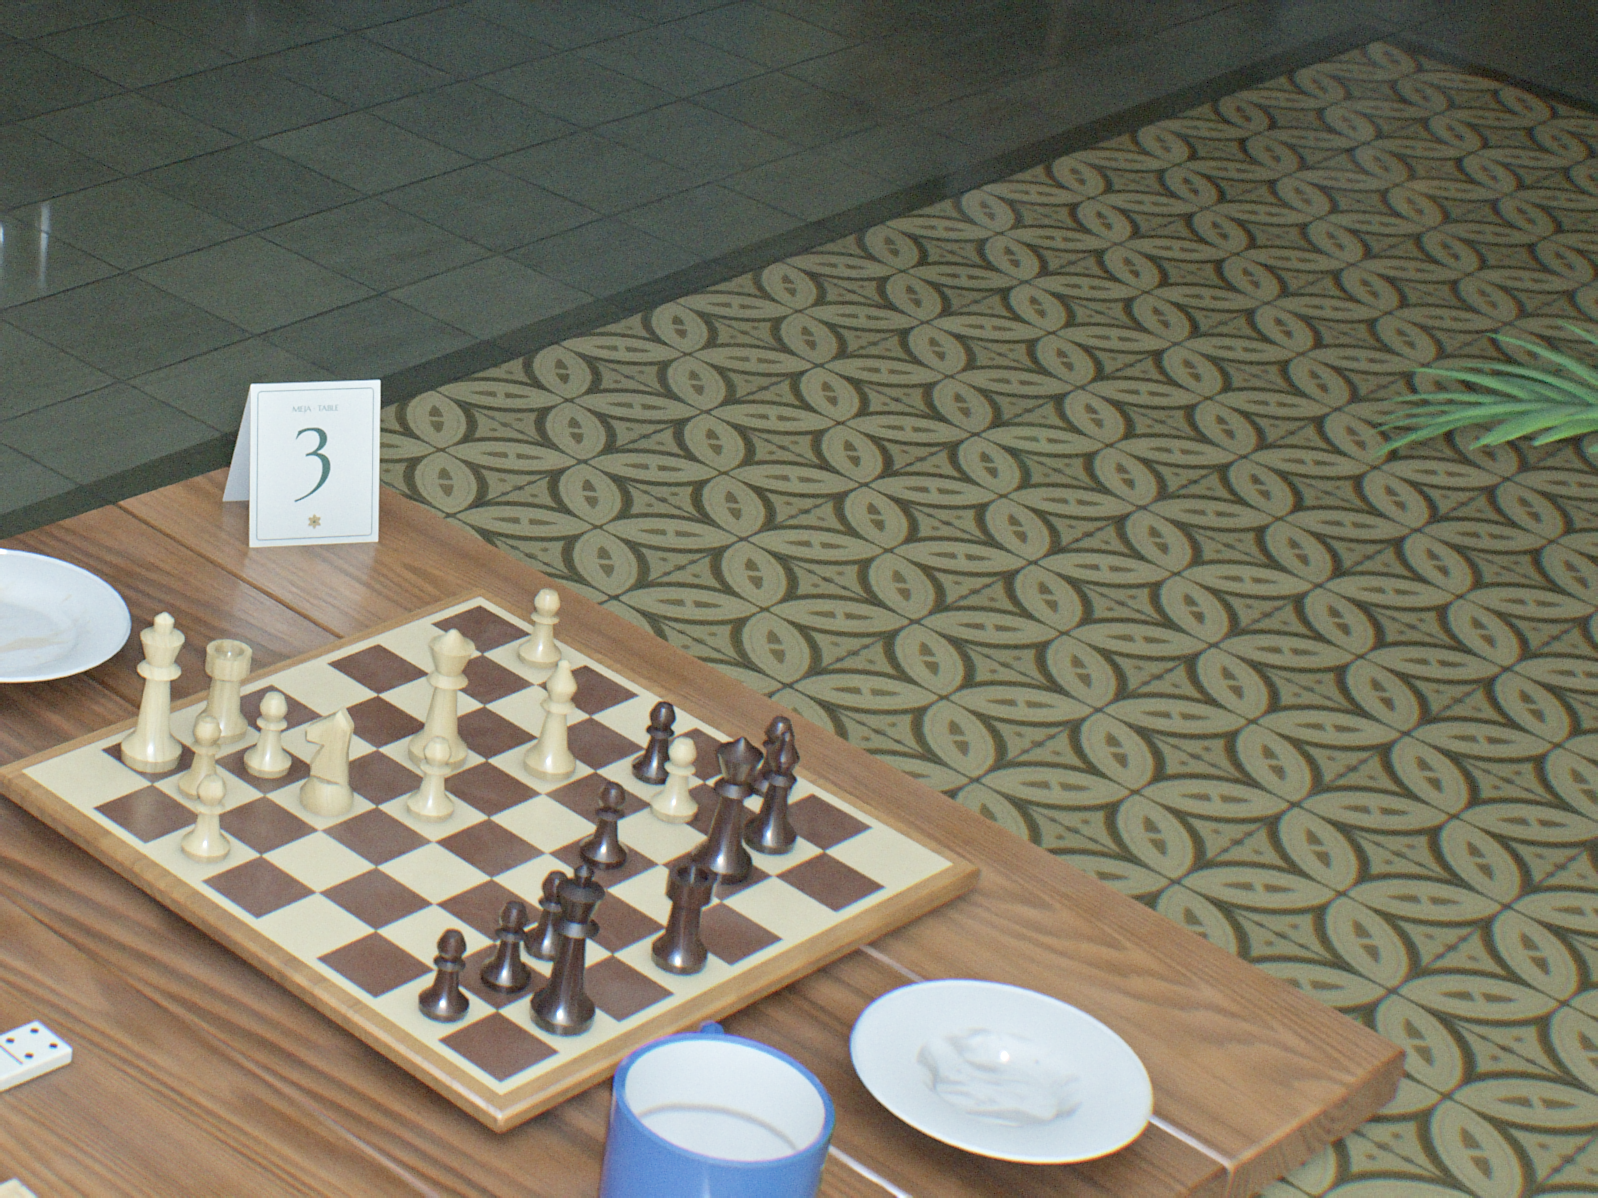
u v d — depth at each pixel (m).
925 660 3.521
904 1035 1.579
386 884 1.646
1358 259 4.587
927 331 4.238
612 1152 1.391
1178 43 5.274
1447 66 5.310
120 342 3.975
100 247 4.201
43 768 1.703
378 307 4.133
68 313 4.029
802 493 3.820
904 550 3.727
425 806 1.696
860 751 1.827
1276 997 1.667
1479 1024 3.053
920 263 4.421
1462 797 3.393
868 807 1.752
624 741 1.783
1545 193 4.874
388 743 1.757
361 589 1.924
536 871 1.669
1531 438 4.147
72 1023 1.550
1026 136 4.859
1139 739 3.427
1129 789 3.341
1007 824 3.262
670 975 1.605
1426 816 3.354
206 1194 1.457
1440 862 3.283
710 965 1.615
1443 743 3.482
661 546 3.677
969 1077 1.574
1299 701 3.527
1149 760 3.393
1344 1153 2.868
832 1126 1.384
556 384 3.998
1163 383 4.176
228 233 4.278
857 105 4.897
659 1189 1.370
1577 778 3.449
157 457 3.736
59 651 1.820
